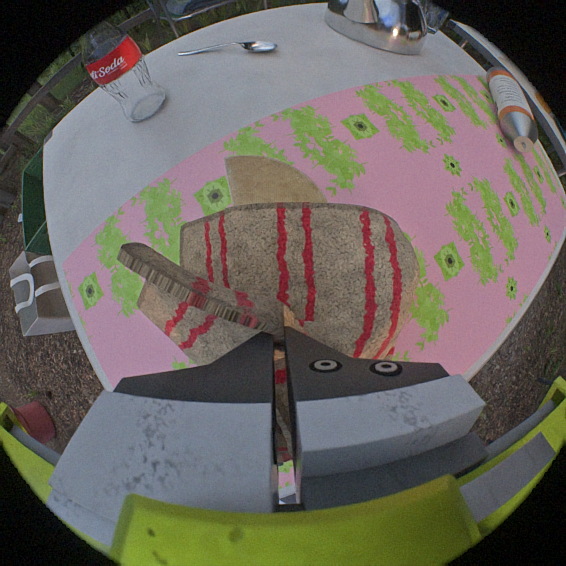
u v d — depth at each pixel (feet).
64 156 0.641
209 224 0.564
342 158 0.634
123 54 0.328
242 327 0.440
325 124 0.638
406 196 0.632
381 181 0.633
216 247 0.552
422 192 0.633
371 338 0.456
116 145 0.641
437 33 0.685
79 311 0.616
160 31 2.125
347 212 0.523
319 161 0.633
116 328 0.616
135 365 0.613
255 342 0.266
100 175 0.637
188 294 0.237
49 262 2.368
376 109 0.642
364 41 0.642
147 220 0.626
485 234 0.632
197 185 0.630
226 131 0.642
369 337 0.456
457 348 0.620
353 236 0.519
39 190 2.759
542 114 0.694
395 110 0.643
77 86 3.040
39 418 2.483
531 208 0.639
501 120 0.578
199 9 1.635
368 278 0.494
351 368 0.182
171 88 0.649
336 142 0.636
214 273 0.570
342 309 0.506
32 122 2.881
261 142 0.635
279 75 0.651
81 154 0.640
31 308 2.074
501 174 0.641
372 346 0.456
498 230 0.633
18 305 1.641
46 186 0.636
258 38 0.660
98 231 0.625
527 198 0.640
